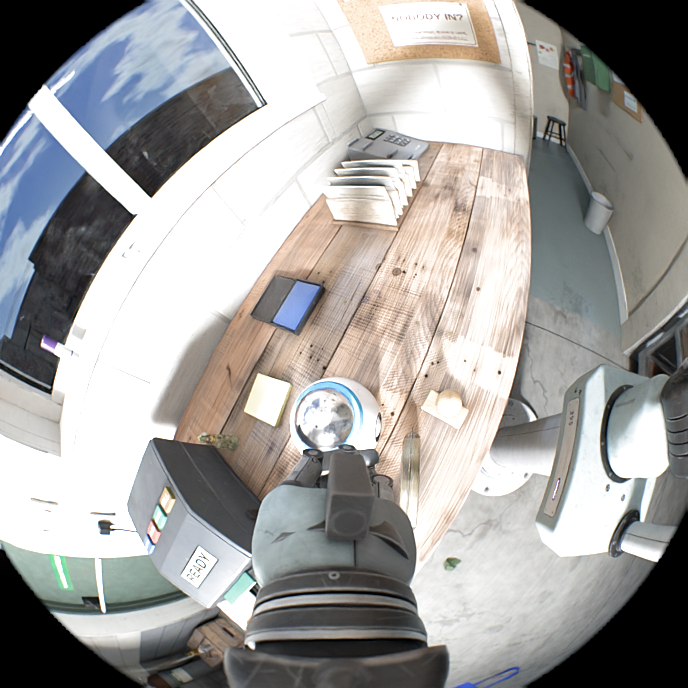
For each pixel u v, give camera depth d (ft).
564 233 3.670
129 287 0.974
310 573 0.166
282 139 1.440
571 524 0.485
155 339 1.270
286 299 1.536
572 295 3.219
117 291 0.917
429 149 1.852
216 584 0.611
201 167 1.359
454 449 0.909
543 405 2.897
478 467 0.835
